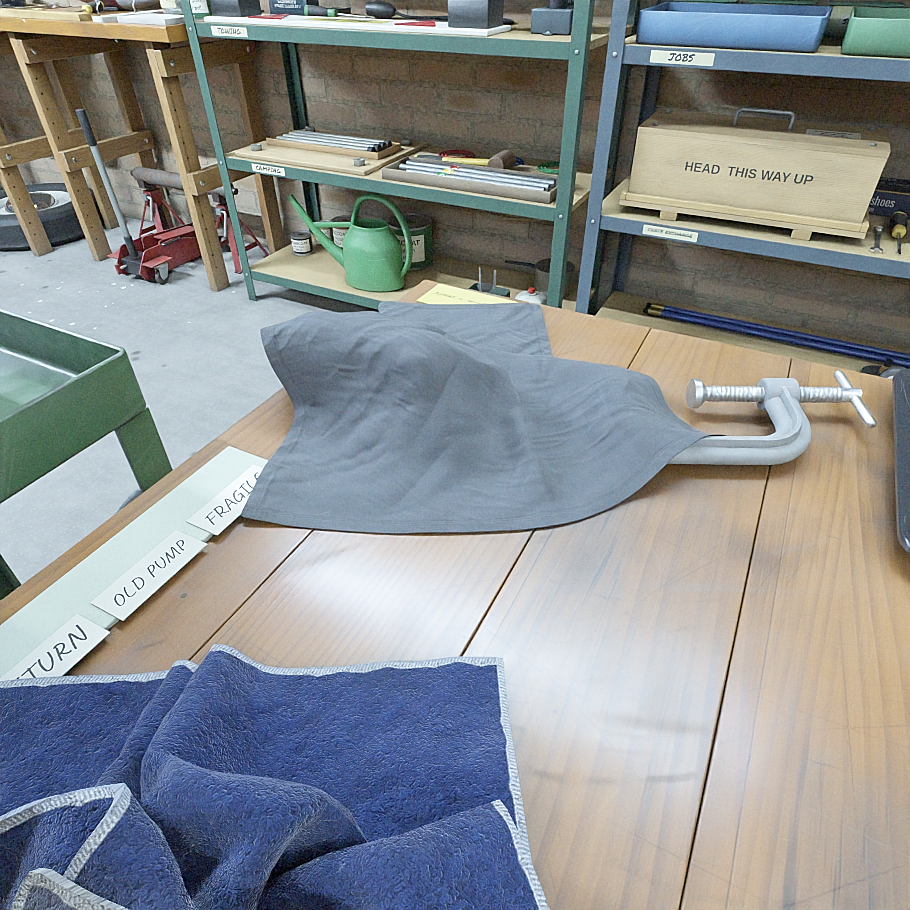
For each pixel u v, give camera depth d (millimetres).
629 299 2065
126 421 449
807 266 1825
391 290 2116
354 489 409
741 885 237
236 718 275
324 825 221
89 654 316
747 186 1440
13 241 2696
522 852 221
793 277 1857
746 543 371
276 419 471
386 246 2029
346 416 443
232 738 267
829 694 297
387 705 288
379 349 424
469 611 335
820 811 257
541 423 463
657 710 291
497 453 425
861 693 297
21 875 205
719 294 1983
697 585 348
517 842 223
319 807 219
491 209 1705
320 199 2486
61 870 200
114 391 433
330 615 334
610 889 237
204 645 320
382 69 2072
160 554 361
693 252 1947
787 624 327
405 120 2136
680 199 1515
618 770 271
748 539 374
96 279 2506
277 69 2249
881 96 1537
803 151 1355
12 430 378
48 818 209
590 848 247
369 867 207
